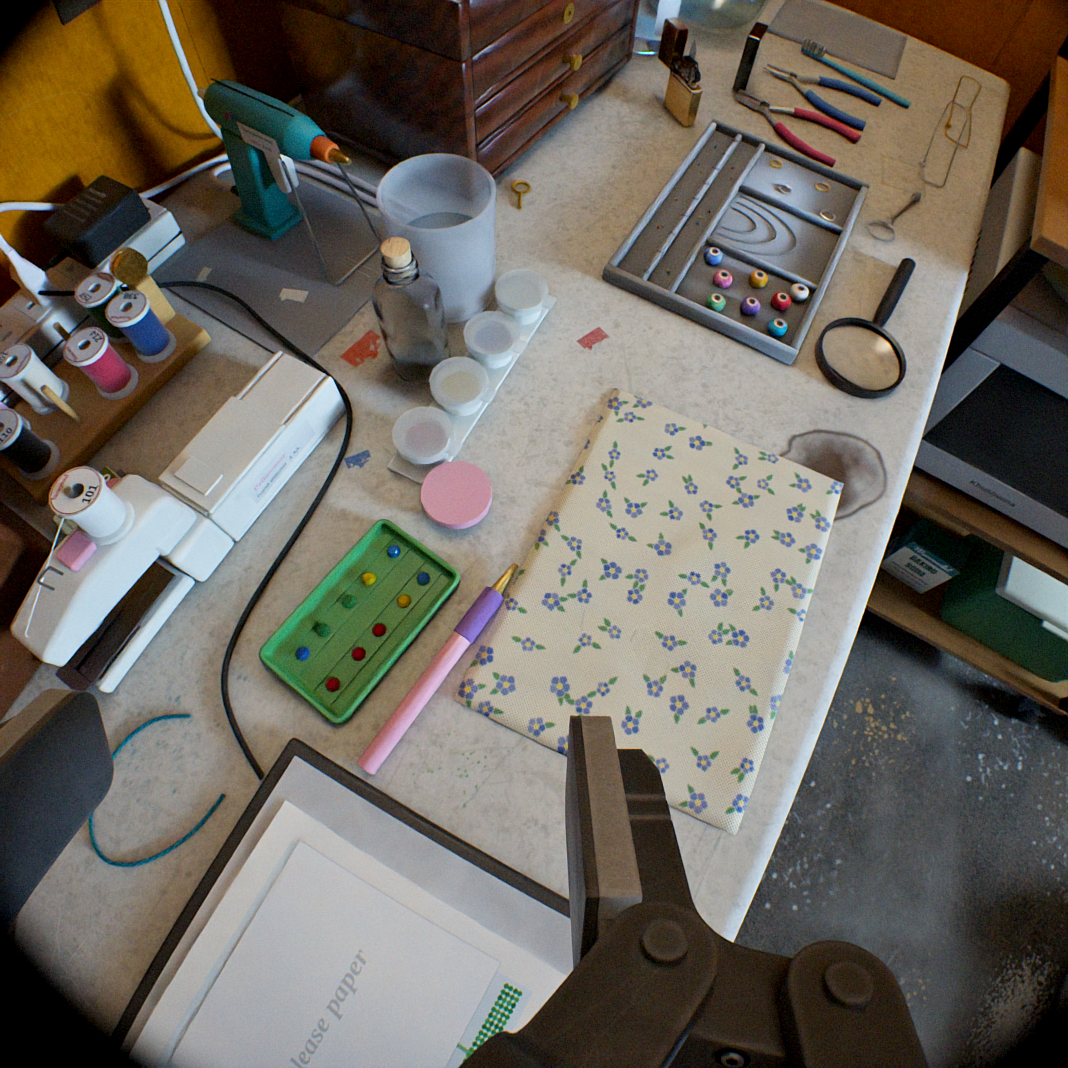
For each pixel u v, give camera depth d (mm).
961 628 993
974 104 613
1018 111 682
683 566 362
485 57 386
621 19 511
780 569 365
